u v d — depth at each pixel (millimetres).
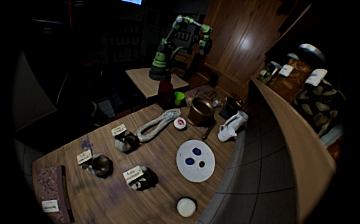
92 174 160
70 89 679
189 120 501
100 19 1109
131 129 365
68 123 477
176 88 714
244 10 448
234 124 473
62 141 310
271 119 313
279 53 285
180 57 1733
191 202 181
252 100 788
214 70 1023
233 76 890
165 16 2025
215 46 877
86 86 686
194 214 180
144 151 317
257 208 86
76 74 527
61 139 307
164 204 193
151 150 329
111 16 1247
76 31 807
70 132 463
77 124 480
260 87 181
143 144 336
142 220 133
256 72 688
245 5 407
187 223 151
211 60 996
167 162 313
